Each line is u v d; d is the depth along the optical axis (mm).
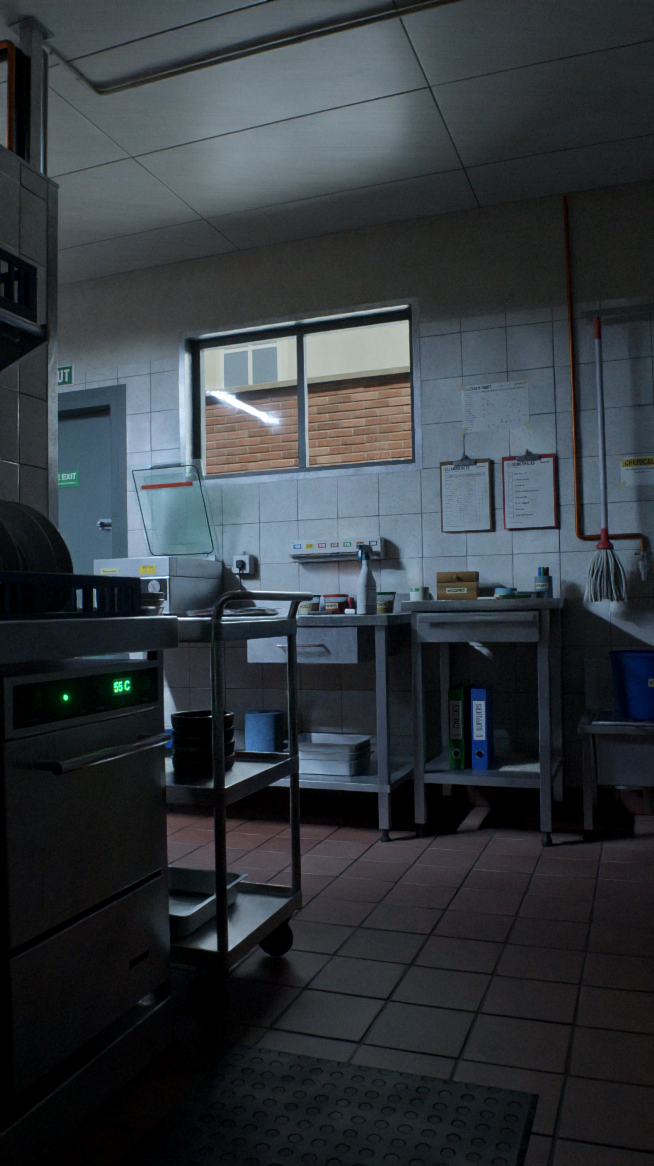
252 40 2618
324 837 3323
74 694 1467
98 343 4514
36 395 2454
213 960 1790
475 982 1996
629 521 3567
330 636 3303
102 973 1524
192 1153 1355
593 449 3621
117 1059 1548
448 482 3826
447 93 2922
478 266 3801
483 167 3441
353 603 3975
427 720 3866
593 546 3618
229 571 4225
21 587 1411
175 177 3477
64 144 3194
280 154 3317
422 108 3014
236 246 4176
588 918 2384
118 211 3767
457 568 3825
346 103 2977
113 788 1577
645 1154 1326
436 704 3852
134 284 4440
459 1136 1388
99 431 4643
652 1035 1716
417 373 3896
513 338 3745
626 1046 1673
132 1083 1581
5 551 1418
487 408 3782
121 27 2536
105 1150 1373
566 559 3658
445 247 3855
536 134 3192
